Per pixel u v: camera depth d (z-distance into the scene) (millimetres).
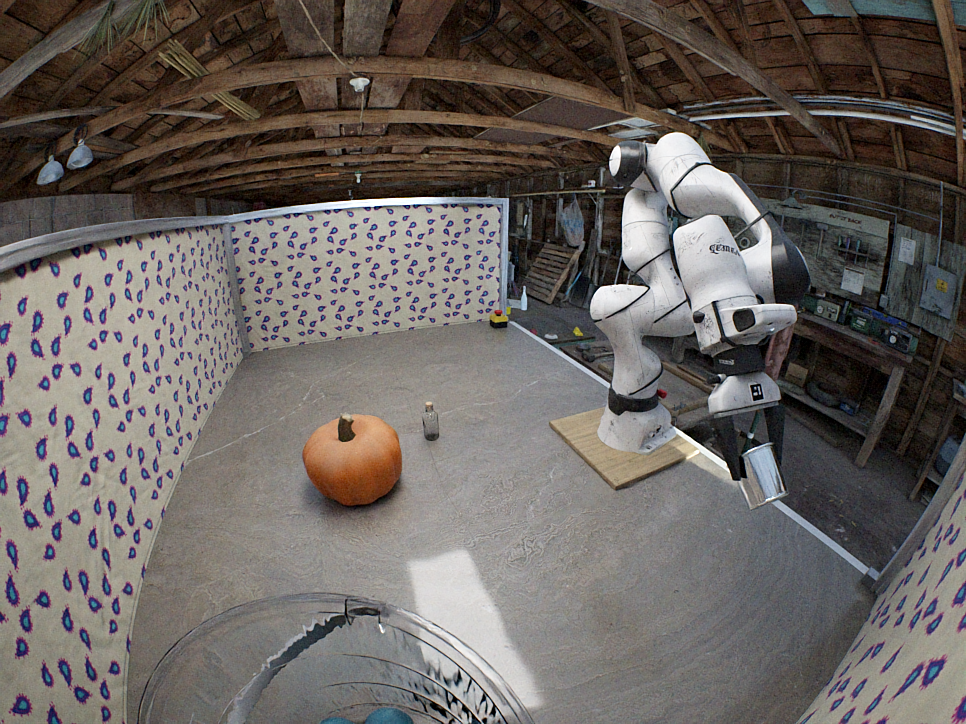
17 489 134
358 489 625
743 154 2878
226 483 675
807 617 376
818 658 297
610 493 725
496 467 807
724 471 767
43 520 173
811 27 1109
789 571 476
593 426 942
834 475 1818
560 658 402
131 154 1781
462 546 597
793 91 1799
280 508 636
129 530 397
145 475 510
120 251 475
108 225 392
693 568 528
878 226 1790
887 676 107
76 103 849
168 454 631
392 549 580
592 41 2721
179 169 2838
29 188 900
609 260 5423
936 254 1316
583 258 6044
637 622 446
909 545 307
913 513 1267
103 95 1062
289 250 1350
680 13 1812
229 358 1192
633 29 2284
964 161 693
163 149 1945
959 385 1083
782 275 380
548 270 6099
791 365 2627
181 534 511
